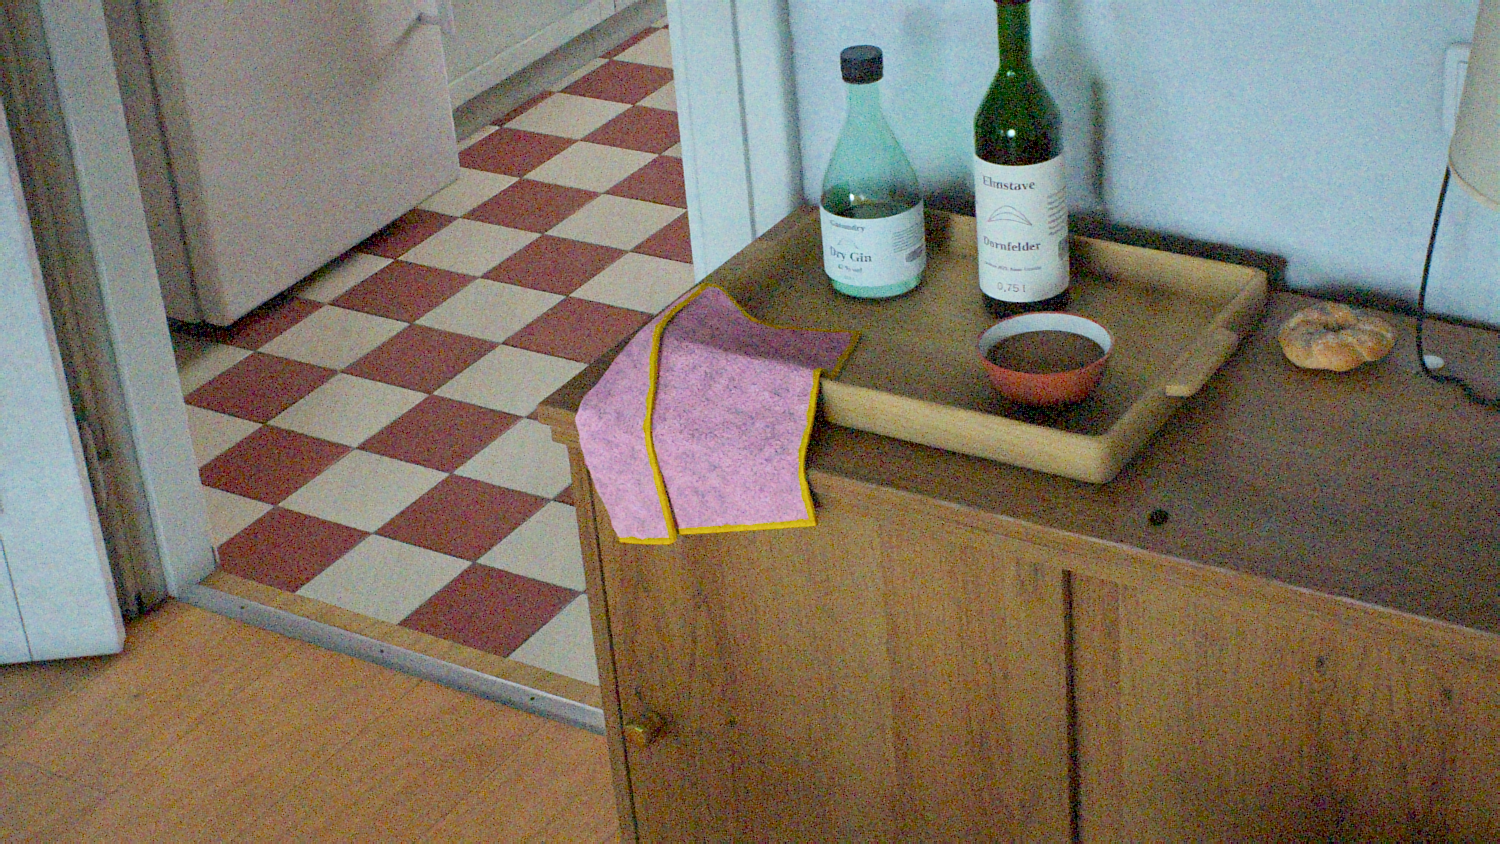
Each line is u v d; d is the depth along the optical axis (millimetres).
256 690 3243
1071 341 2113
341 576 3462
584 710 3144
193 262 4016
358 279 4257
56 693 3272
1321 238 2239
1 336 3107
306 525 3585
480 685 3207
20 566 3259
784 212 2510
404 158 4331
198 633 3368
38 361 3125
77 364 3240
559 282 4184
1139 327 2208
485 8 4625
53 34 3070
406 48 4279
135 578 3399
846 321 2261
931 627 2104
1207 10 2199
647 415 2128
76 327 3222
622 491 2159
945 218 2354
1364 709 1930
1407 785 1940
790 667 2211
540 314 4092
